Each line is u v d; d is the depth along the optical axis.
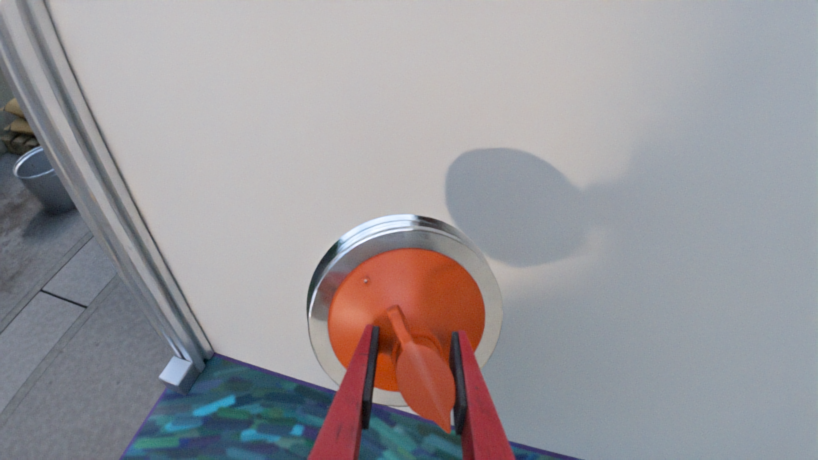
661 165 0.193
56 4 0.224
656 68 0.165
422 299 0.147
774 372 0.262
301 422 0.450
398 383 0.124
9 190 1.947
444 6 0.174
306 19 0.194
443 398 0.122
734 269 0.218
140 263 0.358
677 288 0.239
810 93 0.150
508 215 0.239
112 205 0.324
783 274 0.210
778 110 0.159
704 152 0.182
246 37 0.209
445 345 0.153
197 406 0.457
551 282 0.265
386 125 0.222
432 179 0.237
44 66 0.242
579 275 0.254
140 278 0.363
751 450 0.334
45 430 1.151
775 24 0.139
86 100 0.273
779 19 0.138
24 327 1.403
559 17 0.164
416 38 0.187
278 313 0.392
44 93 0.241
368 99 0.214
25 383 1.252
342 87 0.214
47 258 1.638
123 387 1.272
